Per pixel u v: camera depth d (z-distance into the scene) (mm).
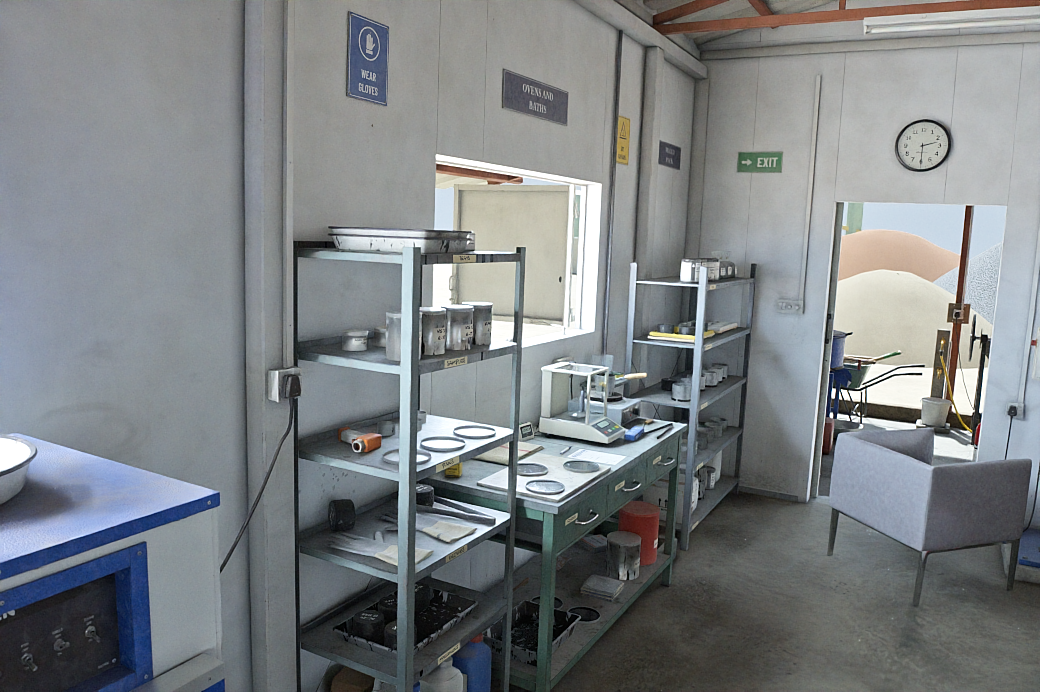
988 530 3945
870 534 4866
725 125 5420
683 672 3243
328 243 2431
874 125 4963
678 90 5191
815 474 5505
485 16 3107
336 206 2484
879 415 8198
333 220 2478
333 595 2659
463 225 4656
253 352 2192
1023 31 4509
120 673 1146
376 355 2299
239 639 2304
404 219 2793
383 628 2498
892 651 3448
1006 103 4595
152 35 1862
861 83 4972
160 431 2000
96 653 1135
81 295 1778
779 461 5484
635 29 4245
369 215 2626
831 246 5223
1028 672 3284
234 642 2288
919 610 3850
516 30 3323
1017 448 4759
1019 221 4629
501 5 3200
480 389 3366
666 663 3309
